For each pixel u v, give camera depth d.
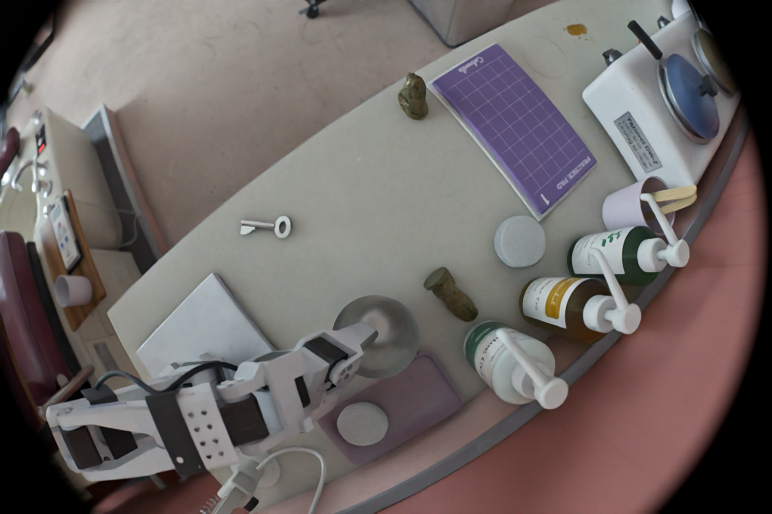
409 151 0.408
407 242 0.400
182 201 1.298
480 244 0.398
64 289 0.601
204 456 0.175
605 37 0.416
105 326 0.809
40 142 0.813
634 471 0.138
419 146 0.409
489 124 0.394
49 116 0.844
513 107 0.395
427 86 0.410
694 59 0.297
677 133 0.289
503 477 0.234
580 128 0.405
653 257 0.244
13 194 0.876
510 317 0.390
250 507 0.298
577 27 0.418
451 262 0.397
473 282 0.395
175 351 0.384
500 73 0.399
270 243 0.405
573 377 0.290
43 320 0.583
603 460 0.171
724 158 0.315
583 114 0.407
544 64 0.414
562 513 0.152
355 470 0.375
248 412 0.202
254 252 0.404
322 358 0.265
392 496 0.286
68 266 0.641
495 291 0.393
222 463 0.180
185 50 1.359
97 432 0.181
